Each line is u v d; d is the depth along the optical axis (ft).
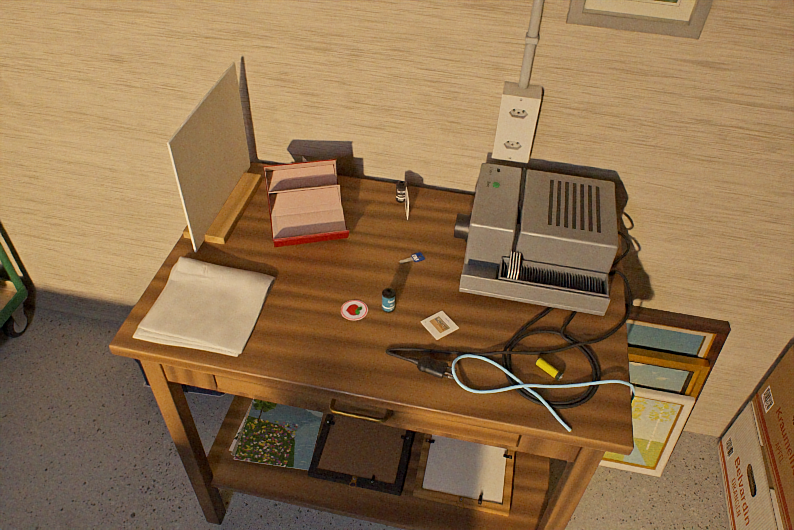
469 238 3.985
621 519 5.650
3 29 4.690
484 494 5.043
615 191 4.574
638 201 4.591
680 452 6.136
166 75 4.681
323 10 4.092
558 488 4.060
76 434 6.083
